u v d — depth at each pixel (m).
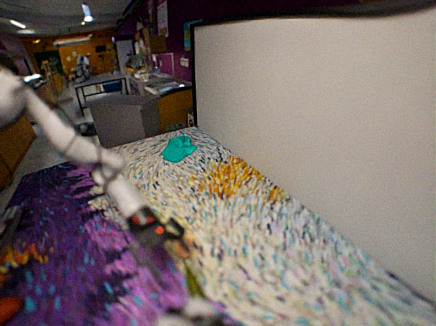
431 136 0.315
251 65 0.742
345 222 0.571
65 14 5.161
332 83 0.489
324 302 0.406
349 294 0.413
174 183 0.836
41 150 2.738
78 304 0.383
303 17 0.483
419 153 0.340
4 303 0.345
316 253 0.540
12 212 0.573
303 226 0.635
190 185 0.827
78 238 0.562
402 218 0.401
